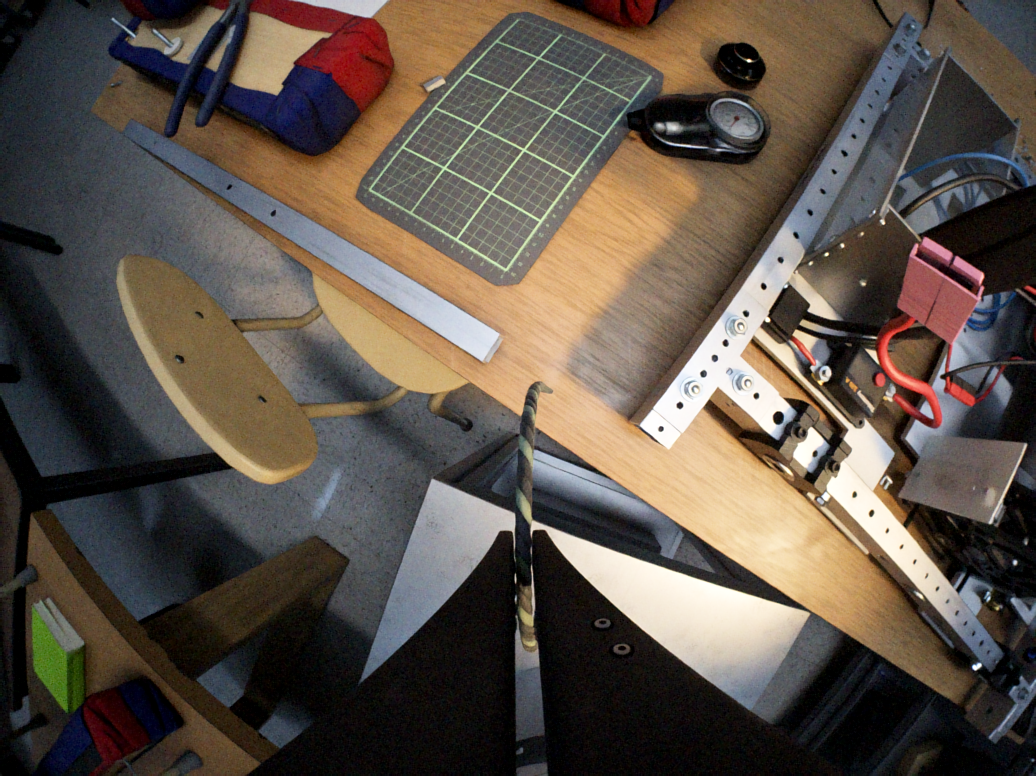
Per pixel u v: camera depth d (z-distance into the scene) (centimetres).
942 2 32.8
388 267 36.9
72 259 132.1
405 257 39.4
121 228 128.3
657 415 29.7
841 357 31.6
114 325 127.2
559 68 38.1
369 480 115.4
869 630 34.2
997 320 30.8
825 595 35.0
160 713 38.9
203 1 34.3
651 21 36.2
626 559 43.3
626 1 32.5
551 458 97.3
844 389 29.9
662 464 37.0
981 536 22.1
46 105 143.2
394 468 114.8
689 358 29.7
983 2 92.8
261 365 50.7
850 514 28.0
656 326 37.2
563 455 110.8
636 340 37.4
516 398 38.3
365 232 39.9
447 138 39.0
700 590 42.4
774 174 36.2
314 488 117.0
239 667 119.8
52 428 131.8
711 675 41.9
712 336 29.1
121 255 127.7
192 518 121.7
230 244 121.6
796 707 102.0
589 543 43.7
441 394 73.6
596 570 43.5
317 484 116.9
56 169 137.4
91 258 130.2
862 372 29.6
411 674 5.7
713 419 36.6
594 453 37.6
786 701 102.5
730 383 29.0
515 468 96.9
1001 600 25.5
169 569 122.9
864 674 84.4
